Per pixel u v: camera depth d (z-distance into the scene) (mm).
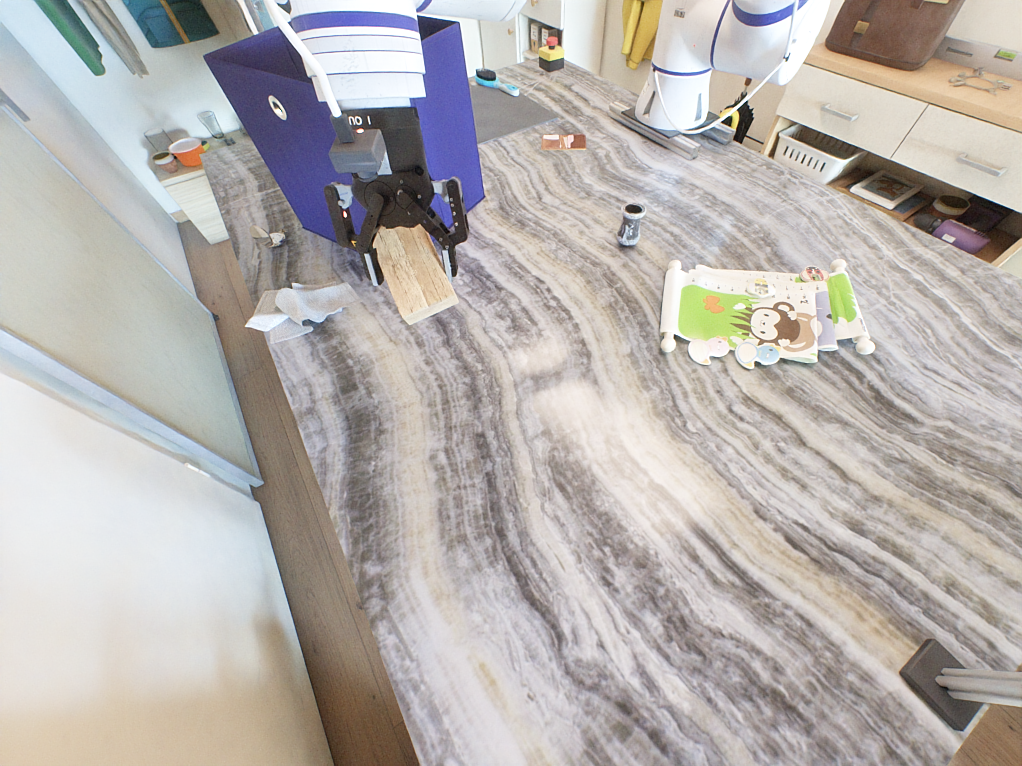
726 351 660
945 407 603
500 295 773
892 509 522
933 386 624
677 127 970
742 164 1008
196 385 1366
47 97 1632
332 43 289
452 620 469
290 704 970
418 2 330
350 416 631
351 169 307
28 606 566
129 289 1293
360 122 329
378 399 647
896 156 1200
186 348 1452
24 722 494
